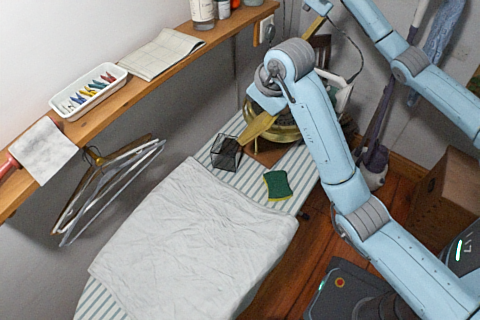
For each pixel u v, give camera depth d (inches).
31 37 16.76
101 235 35.53
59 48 19.37
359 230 19.11
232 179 31.52
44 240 26.47
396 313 29.59
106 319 21.63
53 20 17.64
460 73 44.18
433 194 51.53
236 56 43.63
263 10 32.51
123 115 29.88
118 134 30.55
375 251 17.79
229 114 52.70
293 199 29.80
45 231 26.19
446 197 44.77
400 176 71.39
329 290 45.09
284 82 17.23
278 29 52.75
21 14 15.17
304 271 56.47
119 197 35.72
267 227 27.63
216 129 51.10
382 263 17.05
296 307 51.63
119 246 26.15
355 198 19.58
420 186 63.70
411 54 25.68
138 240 26.73
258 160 32.61
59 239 28.57
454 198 44.53
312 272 56.64
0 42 14.82
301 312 50.93
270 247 26.18
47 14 16.94
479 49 38.66
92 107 20.69
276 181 30.01
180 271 24.84
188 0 29.23
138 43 26.62
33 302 27.73
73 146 18.08
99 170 26.99
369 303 38.67
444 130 54.70
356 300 43.58
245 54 46.79
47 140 17.72
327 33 57.94
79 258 33.11
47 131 17.67
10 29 15.01
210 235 27.21
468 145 52.51
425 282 14.10
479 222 17.25
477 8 34.43
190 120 42.38
